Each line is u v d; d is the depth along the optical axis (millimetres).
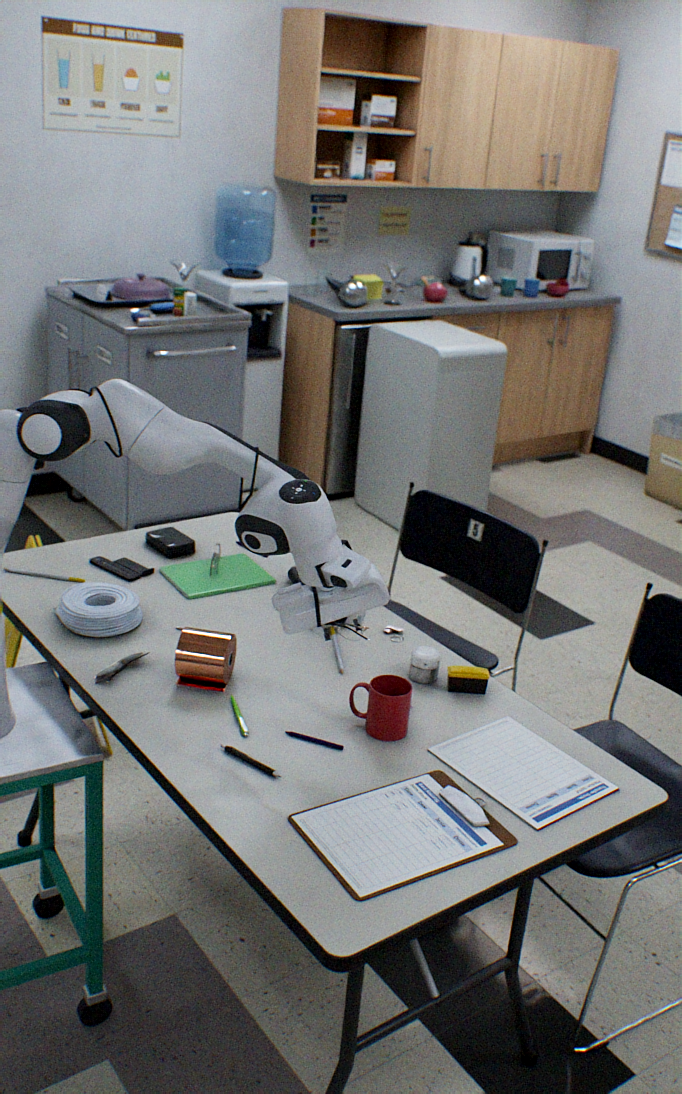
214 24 4759
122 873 2758
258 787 1902
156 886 2725
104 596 2420
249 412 5130
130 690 2155
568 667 3963
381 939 1592
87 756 2065
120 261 4880
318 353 5091
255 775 1933
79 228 4719
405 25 5107
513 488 5699
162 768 1928
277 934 2611
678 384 5846
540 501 5554
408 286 5645
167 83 4726
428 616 4242
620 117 5887
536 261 5791
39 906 2565
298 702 2170
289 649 2365
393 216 5667
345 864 1730
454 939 2648
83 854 2810
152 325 4133
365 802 1882
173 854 2841
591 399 6203
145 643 2333
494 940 2657
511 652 4030
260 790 1895
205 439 1919
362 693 2223
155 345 4178
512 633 4172
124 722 2050
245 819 1818
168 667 2250
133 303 4454
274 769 1955
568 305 5771
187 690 2174
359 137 5108
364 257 5653
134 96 4661
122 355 4128
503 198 6067
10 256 4588
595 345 6065
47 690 2264
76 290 4594
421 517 3236
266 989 2452
